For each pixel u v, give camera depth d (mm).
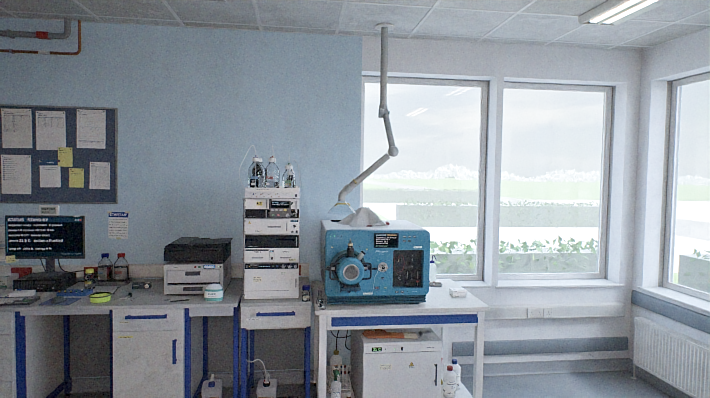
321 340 3059
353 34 3781
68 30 3487
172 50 3643
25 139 3527
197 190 3717
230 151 3735
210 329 3730
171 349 3045
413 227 3341
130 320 3004
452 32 3682
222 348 3749
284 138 3784
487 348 4066
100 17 3454
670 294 3860
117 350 3002
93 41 3568
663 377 3714
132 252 3676
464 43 3937
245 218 3130
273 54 3742
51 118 3544
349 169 3863
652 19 3305
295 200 3153
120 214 3650
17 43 3501
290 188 3147
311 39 3774
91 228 3629
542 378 4053
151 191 3673
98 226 3635
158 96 3646
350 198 3876
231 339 3755
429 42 3898
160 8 3239
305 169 3817
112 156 3613
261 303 3077
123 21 3540
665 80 4026
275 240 3445
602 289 4205
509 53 3991
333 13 3284
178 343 3049
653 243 4104
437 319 3128
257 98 3742
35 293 3205
